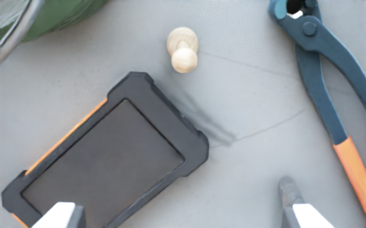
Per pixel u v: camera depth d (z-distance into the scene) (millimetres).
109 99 320
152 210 361
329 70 333
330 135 336
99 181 336
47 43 327
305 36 308
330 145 348
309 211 89
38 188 338
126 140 328
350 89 337
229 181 355
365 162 352
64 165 333
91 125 325
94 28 325
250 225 365
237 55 330
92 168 334
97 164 333
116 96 320
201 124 343
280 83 336
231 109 340
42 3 119
